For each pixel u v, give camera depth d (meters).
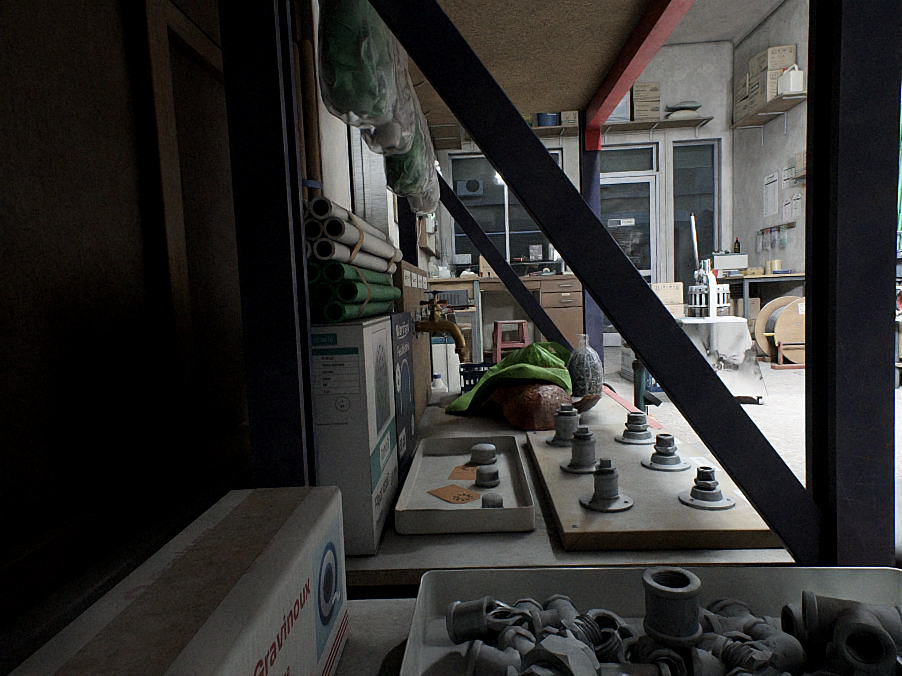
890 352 0.534
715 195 7.211
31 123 0.635
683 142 7.178
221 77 1.086
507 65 1.331
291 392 0.556
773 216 6.174
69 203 0.686
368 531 0.652
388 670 0.455
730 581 0.506
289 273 0.548
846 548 0.548
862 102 0.520
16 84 0.618
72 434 0.675
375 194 2.811
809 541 0.563
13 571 0.557
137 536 0.745
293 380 0.555
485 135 0.546
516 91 1.502
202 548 0.377
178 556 0.368
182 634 0.281
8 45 0.611
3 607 0.545
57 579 0.612
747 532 0.636
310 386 0.594
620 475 0.832
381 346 0.764
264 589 0.320
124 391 0.774
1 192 0.591
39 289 0.634
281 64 0.544
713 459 2.397
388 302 1.014
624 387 4.228
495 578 0.516
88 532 0.660
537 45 1.232
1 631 0.542
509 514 0.700
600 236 0.549
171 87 0.872
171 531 0.766
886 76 0.517
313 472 0.600
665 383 0.557
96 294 0.726
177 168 0.878
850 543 0.548
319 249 0.654
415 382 1.285
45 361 0.638
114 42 0.789
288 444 0.560
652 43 1.125
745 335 3.402
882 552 0.547
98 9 0.760
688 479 0.804
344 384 0.641
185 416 0.870
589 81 1.456
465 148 7.170
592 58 1.314
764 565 0.608
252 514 0.433
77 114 0.708
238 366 1.138
